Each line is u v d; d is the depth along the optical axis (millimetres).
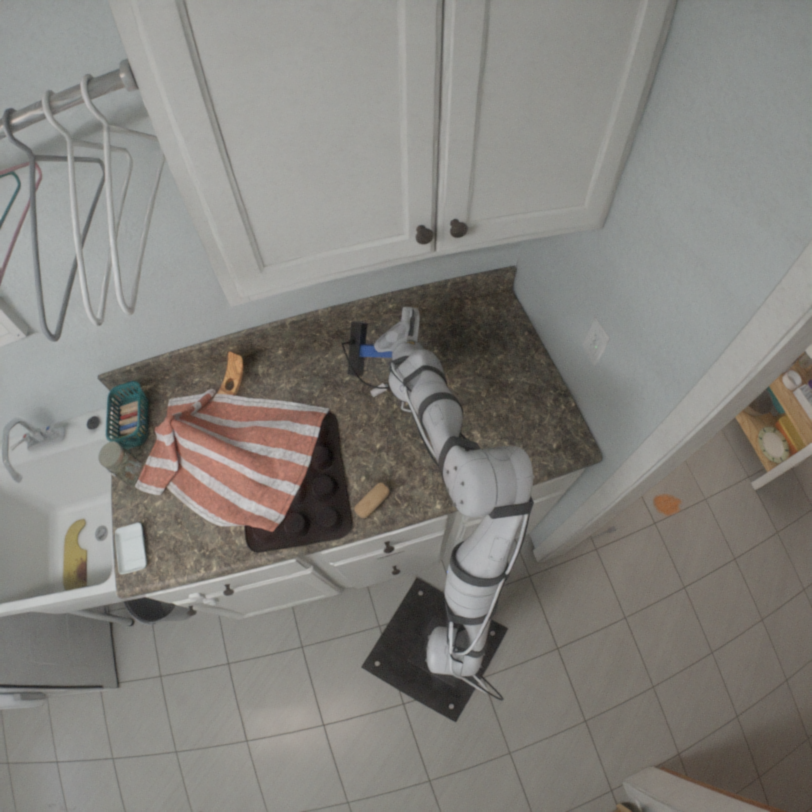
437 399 746
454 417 719
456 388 1263
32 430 1139
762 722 1484
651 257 783
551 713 1584
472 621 710
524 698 1619
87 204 759
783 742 1422
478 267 1338
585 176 743
